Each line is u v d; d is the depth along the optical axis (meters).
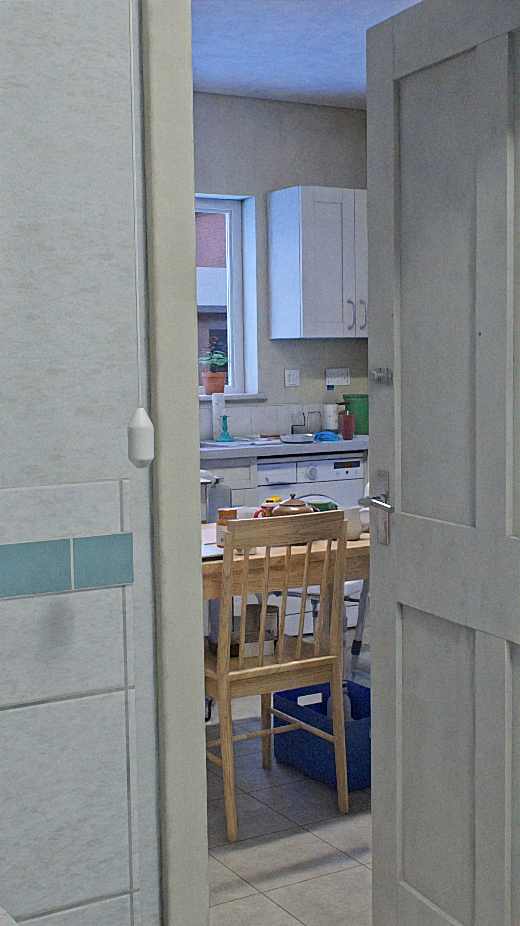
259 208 5.985
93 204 1.100
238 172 5.911
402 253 2.342
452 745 2.269
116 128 1.106
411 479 2.354
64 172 1.084
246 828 3.364
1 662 1.078
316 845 3.240
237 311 6.123
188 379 1.142
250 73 5.420
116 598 1.131
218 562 3.316
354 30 4.728
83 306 1.102
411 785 2.414
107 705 1.134
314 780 3.736
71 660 1.113
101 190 1.103
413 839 2.418
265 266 6.026
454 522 2.224
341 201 5.845
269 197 5.972
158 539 1.143
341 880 3.022
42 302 1.082
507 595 2.062
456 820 2.270
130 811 1.154
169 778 1.162
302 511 3.587
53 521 1.094
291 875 3.056
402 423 2.374
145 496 1.148
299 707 3.783
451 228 2.183
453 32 2.122
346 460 5.684
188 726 1.169
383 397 2.409
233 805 3.272
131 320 1.127
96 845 1.139
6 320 1.067
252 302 6.048
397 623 2.412
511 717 2.092
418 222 2.283
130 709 1.147
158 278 1.119
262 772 3.815
